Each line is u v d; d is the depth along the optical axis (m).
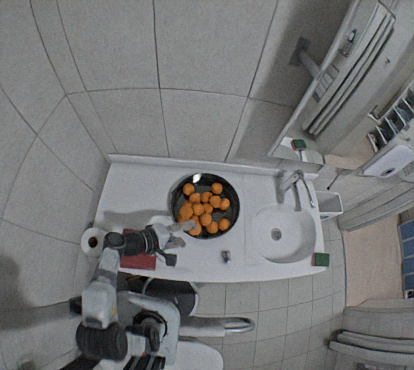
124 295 0.430
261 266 0.600
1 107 0.171
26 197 0.292
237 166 0.742
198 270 0.578
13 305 0.154
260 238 0.769
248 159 0.711
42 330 0.215
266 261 0.611
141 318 0.395
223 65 0.355
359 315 0.815
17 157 0.253
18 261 0.229
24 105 0.245
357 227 1.356
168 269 0.568
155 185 0.725
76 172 0.536
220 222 0.632
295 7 0.198
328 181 0.843
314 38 0.248
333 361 0.723
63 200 0.463
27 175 0.295
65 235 0.464
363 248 1.402
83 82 0.376
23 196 0.280
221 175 0.780
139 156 0.718
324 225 1.524
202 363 0.579
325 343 0.879
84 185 0.597
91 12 0.203
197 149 0.670
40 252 0.325
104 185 0.698
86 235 0.498
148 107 0.483
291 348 0.902
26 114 0.260
